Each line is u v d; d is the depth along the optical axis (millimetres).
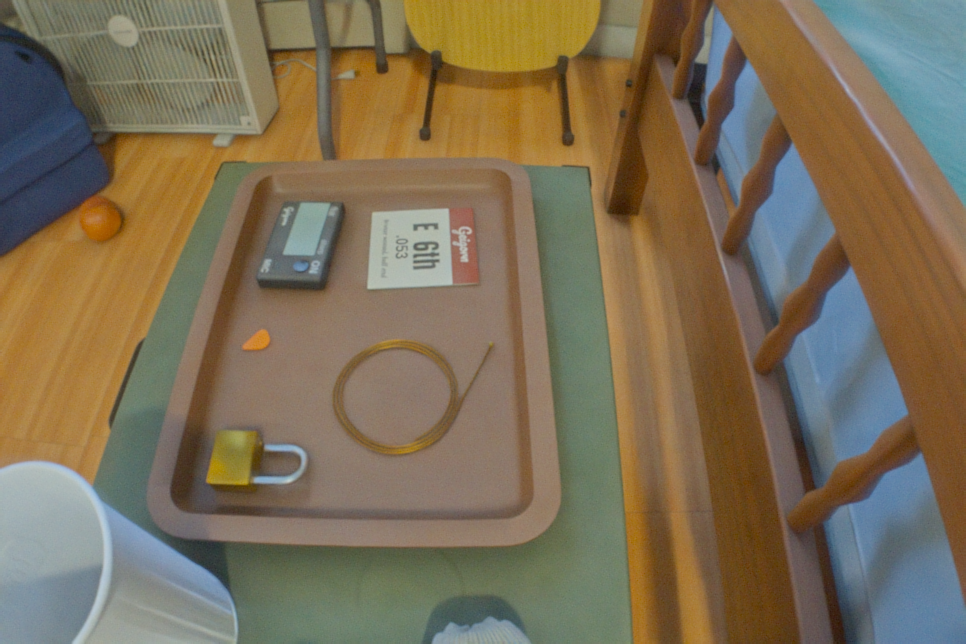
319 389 475
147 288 977
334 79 1366
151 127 1220
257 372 482
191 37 1052
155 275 995
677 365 914
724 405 561
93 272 998
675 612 699
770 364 487
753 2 470
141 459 434
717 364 584
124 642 237
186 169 1167
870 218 322
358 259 556
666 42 812
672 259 746
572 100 1328
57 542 300
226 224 551
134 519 406
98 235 1012
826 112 367
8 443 792
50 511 282
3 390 846
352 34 1373
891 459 308
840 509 440
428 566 399
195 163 1178
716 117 611
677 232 726
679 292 715
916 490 327
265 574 390
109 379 868
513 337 503
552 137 1240
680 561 738
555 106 1311
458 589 391
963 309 244
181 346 498
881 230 312
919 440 273
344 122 1259
